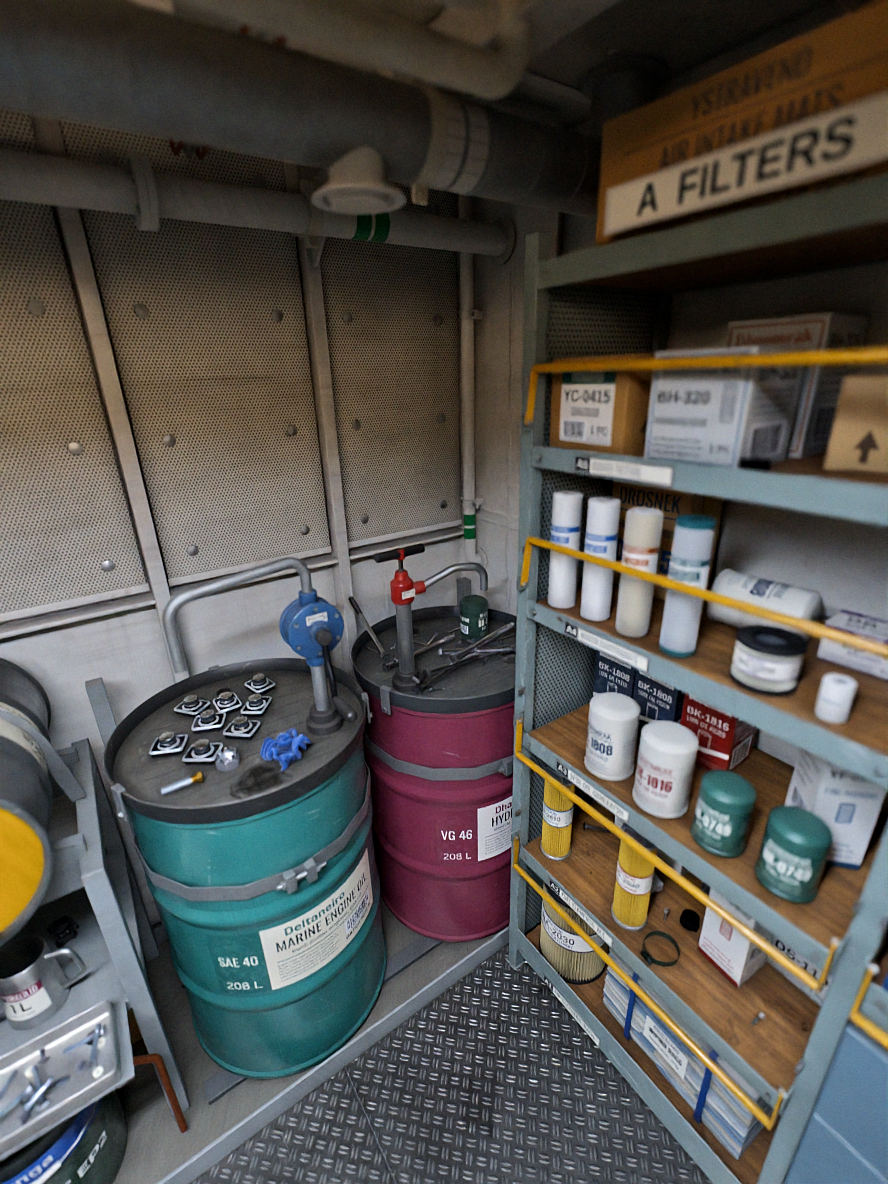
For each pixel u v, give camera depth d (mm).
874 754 709
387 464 1823
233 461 1541
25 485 1290
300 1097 1387
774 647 839
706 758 1218
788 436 876
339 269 1553
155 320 1341
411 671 1504
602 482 1273
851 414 766
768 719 817
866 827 935
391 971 1668
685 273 955
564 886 1386
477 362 1796
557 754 1287
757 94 684
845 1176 873
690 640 966
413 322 1728
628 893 1239
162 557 1512
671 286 1104
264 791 1152
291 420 1600
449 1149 1298
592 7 709
